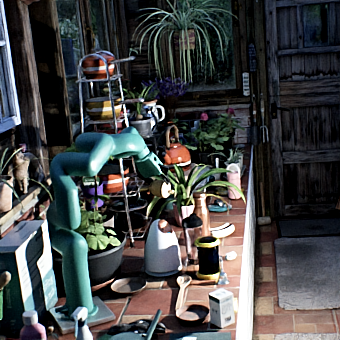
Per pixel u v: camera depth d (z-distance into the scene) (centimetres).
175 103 501.6
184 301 247.6
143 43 498.9
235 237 310.0
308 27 1004.3
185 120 506.6
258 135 491.7
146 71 504.4
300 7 475.0
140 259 292.8
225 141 460.5
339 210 510.4
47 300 246.3
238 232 316.0
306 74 488.9
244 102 496.2
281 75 491.6
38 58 328.4
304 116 497.4
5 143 286.8
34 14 322.8
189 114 504.6
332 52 482.3
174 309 241.5
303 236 474.0
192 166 370.1
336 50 479.4
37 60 328.8
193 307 239.3
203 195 295.6
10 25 288.2
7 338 224.4
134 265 286.5
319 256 434.5
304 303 370.1
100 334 227.6
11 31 288.8
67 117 336.0
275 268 423.2
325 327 342.8
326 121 496.1
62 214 228.0
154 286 263.1
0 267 220.9
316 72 487.6
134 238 320.8
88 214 262.4
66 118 334.8
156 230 269.4
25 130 300.2
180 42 409.9
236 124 456.3
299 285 393.6
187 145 425.2
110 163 355.8
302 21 477.4
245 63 488.5
